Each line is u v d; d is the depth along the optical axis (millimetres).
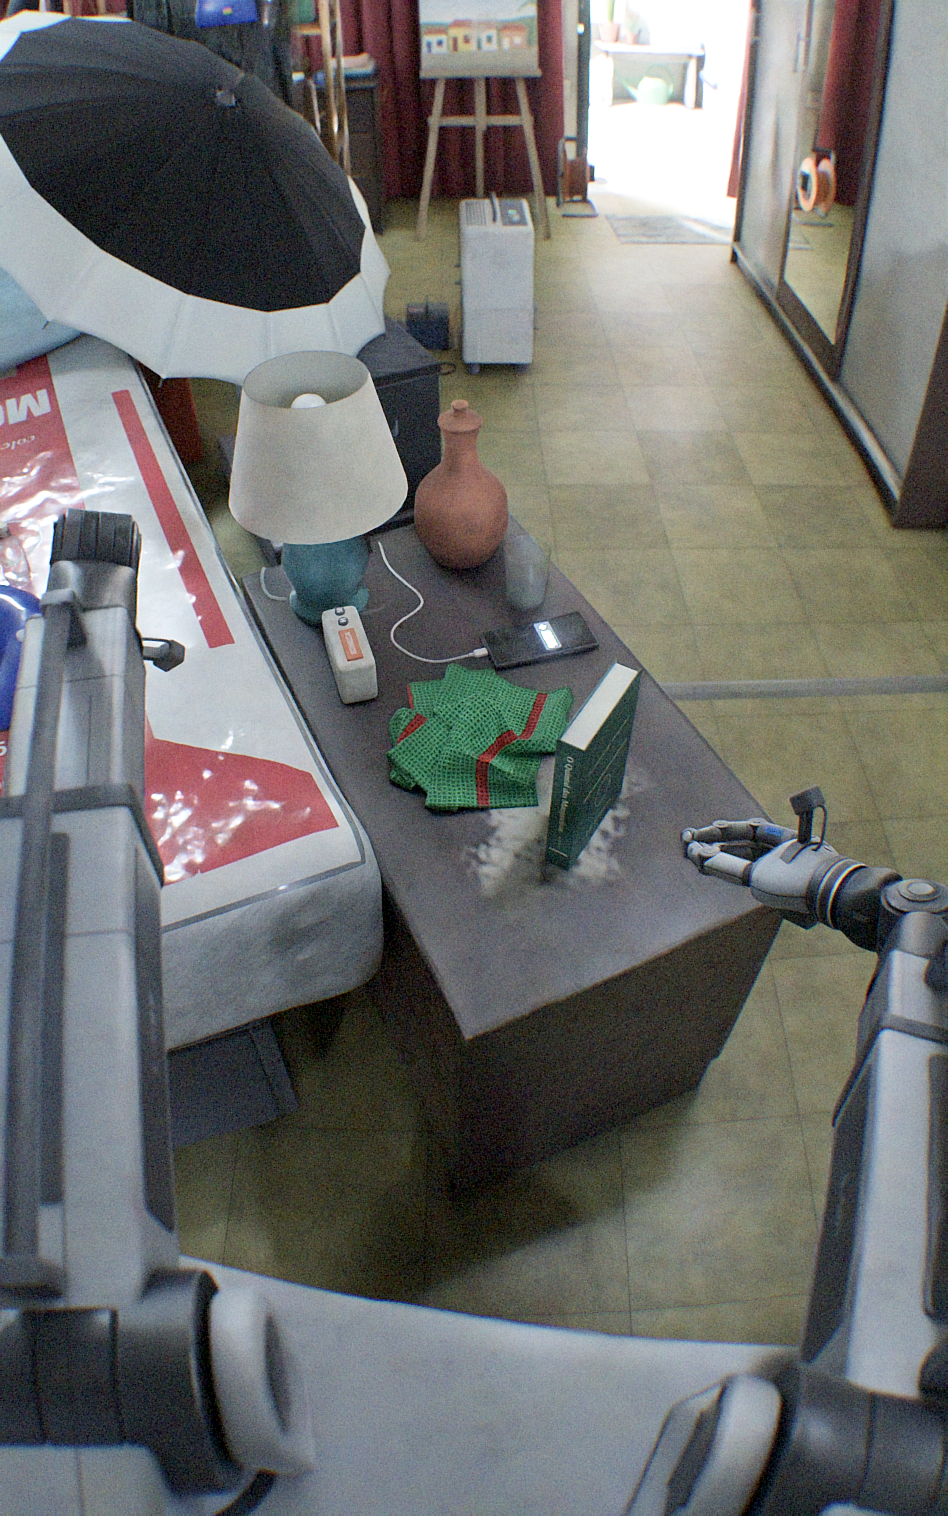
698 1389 410
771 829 867
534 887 1115
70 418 1795
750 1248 1248
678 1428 356
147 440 1700
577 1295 1225
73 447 1710
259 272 2046
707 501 2721
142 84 1976
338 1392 424
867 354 2782
